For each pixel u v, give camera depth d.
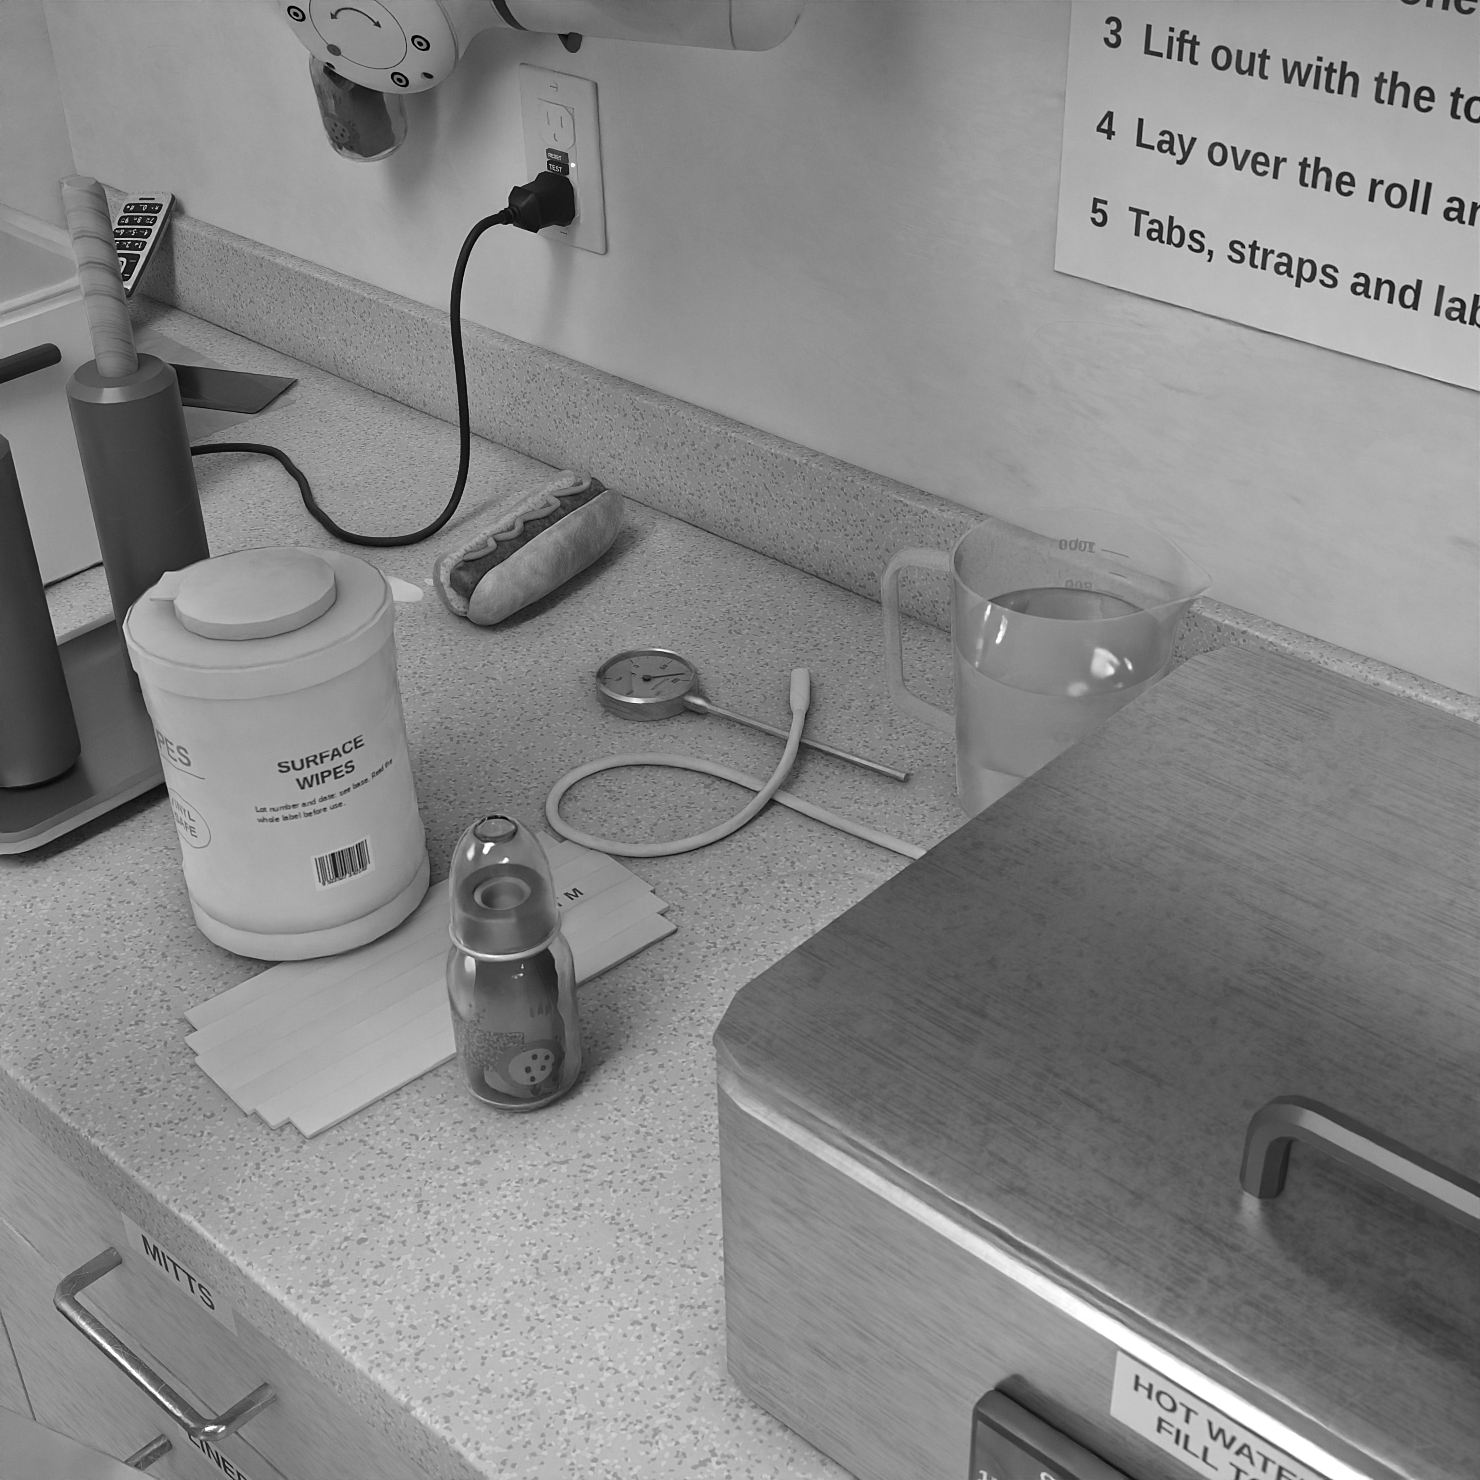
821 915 1.060
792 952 0.763
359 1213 0.897
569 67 1.333
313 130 1.548
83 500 1.352
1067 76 1.078
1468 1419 0.587
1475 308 0.980
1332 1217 0.650
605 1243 0.880
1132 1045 0.717
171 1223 0.911
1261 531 1.122
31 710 1.133
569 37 1.047
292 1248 0.882
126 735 1.205
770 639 1.286
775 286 1.291
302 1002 1.008
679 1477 0.783
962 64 1.124
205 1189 0.911
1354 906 0.778
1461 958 0.752
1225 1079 0.702
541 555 1.304
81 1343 1.173
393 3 1.010
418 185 1.491
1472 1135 0.678
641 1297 0.856
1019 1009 0.734
